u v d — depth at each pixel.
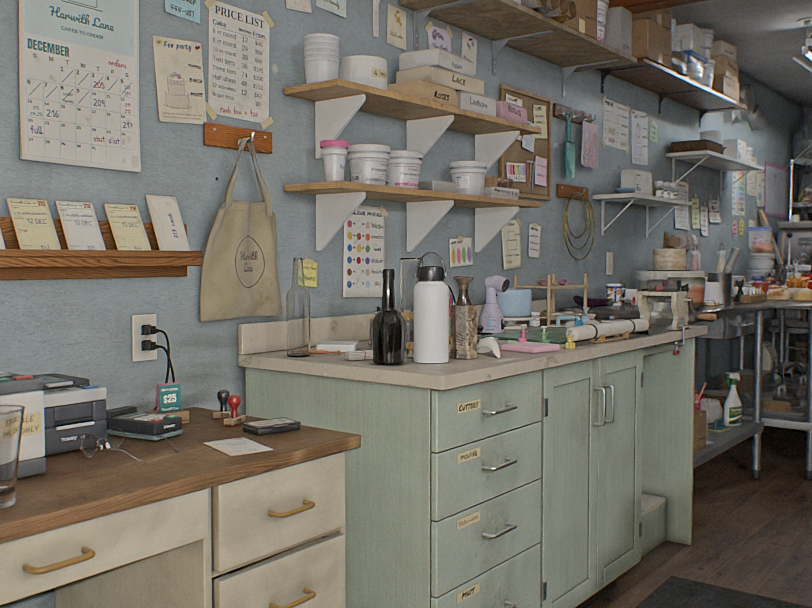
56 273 1.891
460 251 3.186
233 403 1.953
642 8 3.768
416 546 1.988
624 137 4.334
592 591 2.610
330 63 2.381
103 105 1.988
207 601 1.567
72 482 1.458
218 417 2.029
